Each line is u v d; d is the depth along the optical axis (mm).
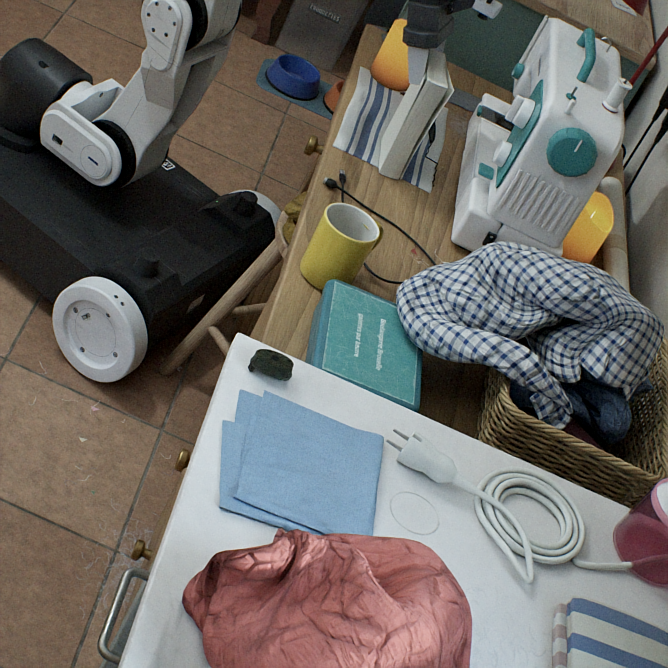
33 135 2817
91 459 2513
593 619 1365
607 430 1746
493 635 1336
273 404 1450
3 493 2367
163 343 2828
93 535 2385
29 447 2471
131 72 3539
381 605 1131
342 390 1516
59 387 2613
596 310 1708
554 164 1935
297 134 3645
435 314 1743
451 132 2348
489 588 1383
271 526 1324
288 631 1125
